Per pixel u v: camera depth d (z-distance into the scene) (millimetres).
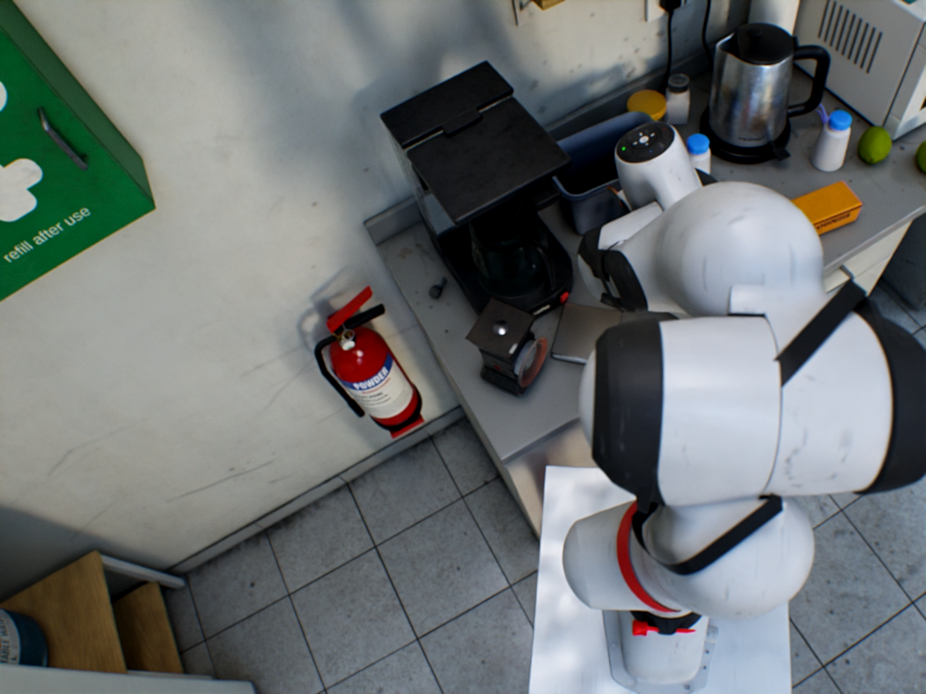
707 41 1281
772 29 1053
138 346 1192
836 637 1566
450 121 929
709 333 367
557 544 1020
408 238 1266
